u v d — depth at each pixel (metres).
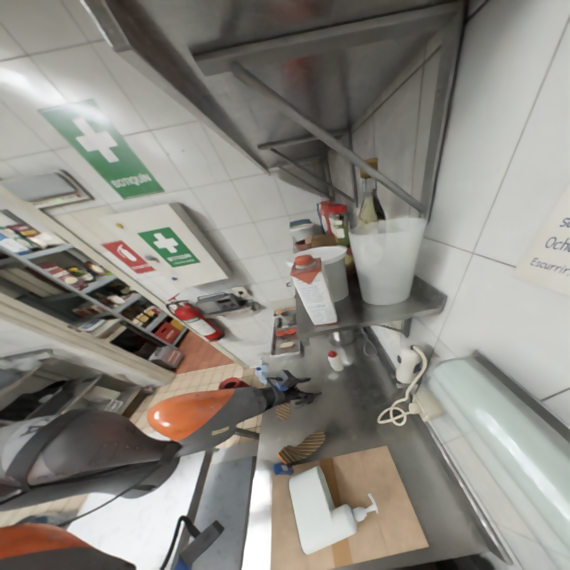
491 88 0.162
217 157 0.837
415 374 0.465
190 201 0.945
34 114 0.684
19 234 1.840
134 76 0.654
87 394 1.773
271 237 1.135
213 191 0.927
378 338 0.992
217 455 1.371
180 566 0.239
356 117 0.396
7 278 1.718
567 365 0.176
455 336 0.330
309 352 1.122
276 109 0.287
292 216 1.063
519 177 0.164
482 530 0.461
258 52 0.161
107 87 0.663
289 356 1.122
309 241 0.746
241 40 0.153
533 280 0.179
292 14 0.139
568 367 0.176
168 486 0.736
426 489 0.566
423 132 0.250
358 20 0.156
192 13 0.125
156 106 0.709
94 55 0.614
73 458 0.285
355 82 0.254
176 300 1.383
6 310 1.279
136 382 2.157
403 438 0.683
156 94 0.688
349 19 0.153
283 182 0.939
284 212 1.042
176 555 0.589
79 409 0.334
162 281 1.253
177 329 2.914
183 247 1.004
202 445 0.377
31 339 1.468
